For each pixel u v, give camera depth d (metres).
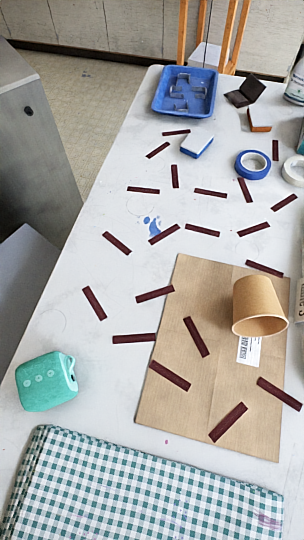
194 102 1.036
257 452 0.556
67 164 1.155
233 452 0.559
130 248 0.766
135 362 0.636
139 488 0.523
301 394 0.606
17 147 0.973
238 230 0.792
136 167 0.896
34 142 0.998
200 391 0.606
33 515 0.503
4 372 0.753
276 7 1.818
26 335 0.662
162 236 0.779
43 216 1.285
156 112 1.016
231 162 0.907
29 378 0.528
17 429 0.576
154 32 2.117
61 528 0.498
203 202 0.835
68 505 0.513
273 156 0.916
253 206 0.829
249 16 1.894
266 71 2.160
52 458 0.542
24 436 0.571
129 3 1.995
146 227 0.796
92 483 0.527
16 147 0.971
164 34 2.112
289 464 0.550
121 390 0.610
